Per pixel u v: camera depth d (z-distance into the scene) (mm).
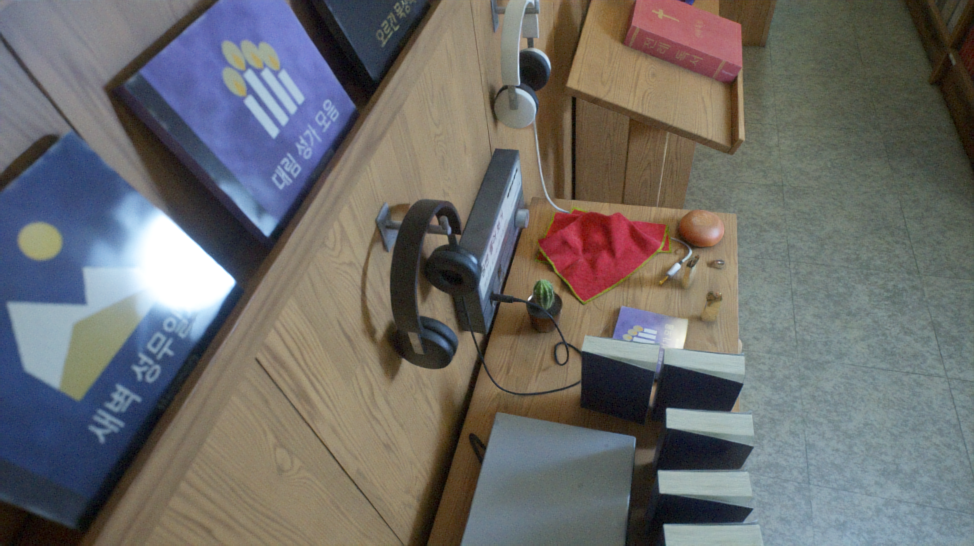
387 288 647
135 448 277
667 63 1340
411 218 600
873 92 2835
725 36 1376
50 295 251
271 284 343
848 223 2312
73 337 257
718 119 1259
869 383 1867
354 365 591
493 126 993
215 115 332
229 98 341
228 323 317
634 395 886
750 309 2100
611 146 1958
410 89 501
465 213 897
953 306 2015
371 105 442
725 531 666
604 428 953
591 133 1938
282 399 472
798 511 1642
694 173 2601
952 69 2704
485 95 924
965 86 2495
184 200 346
